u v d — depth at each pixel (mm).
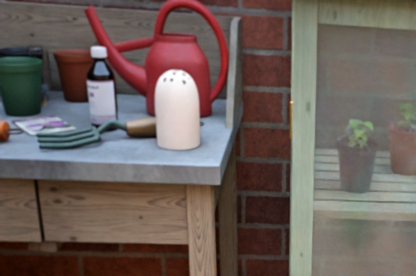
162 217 1041
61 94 1372
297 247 1054
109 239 1044
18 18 1336
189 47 1221
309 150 1000
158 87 1030
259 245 1605
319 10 929
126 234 1045
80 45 1367
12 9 1329
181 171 993
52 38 1357
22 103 1166
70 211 1021
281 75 1466
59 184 1004
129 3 1378
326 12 931
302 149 998
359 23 942
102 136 1097
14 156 963
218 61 1410
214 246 1089
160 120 1040
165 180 995
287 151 1529
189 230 1049
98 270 1581
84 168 975
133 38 1374
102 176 982
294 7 924
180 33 1261
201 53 1241
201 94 1250
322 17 933
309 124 986
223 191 1483
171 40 1207
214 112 1320
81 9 1343
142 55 1388
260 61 1450
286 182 1556
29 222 1015
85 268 1576
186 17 1371
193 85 1049
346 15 936
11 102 1160
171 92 1021
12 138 1048
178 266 1601
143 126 1091
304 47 945
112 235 1043
